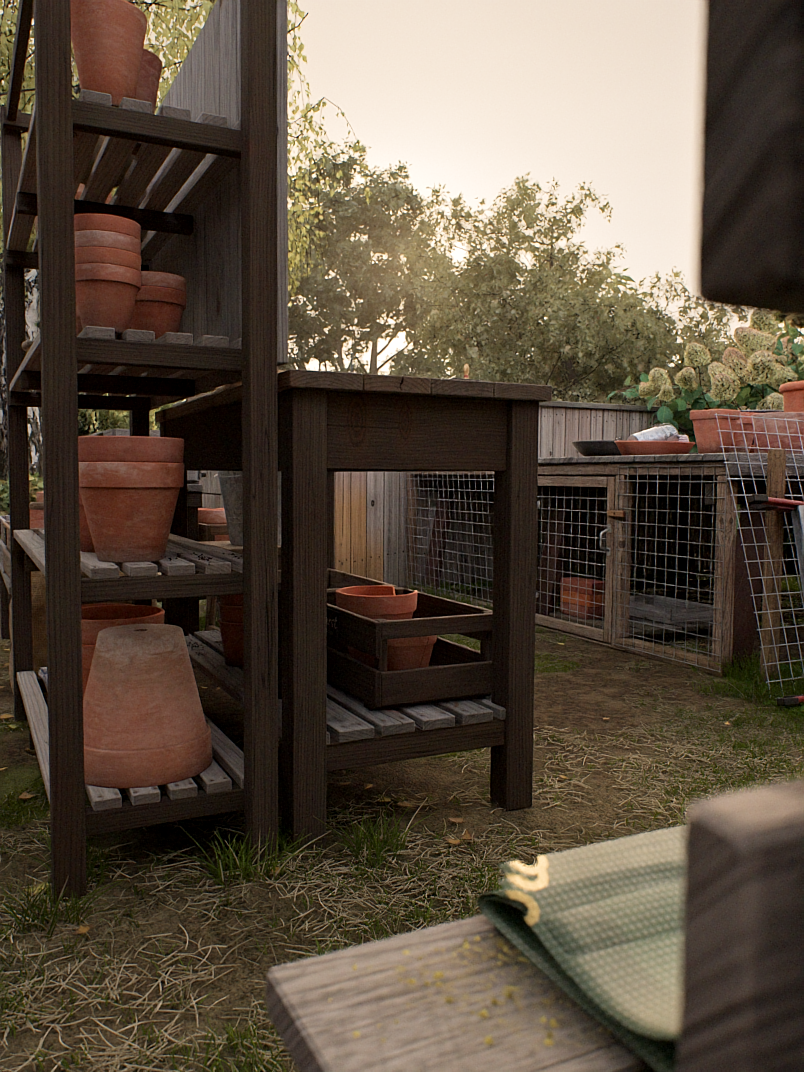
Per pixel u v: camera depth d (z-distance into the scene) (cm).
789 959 14.4
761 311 15.1
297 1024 37.0
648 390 544.7
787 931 14.3
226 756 155.4
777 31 13.2
